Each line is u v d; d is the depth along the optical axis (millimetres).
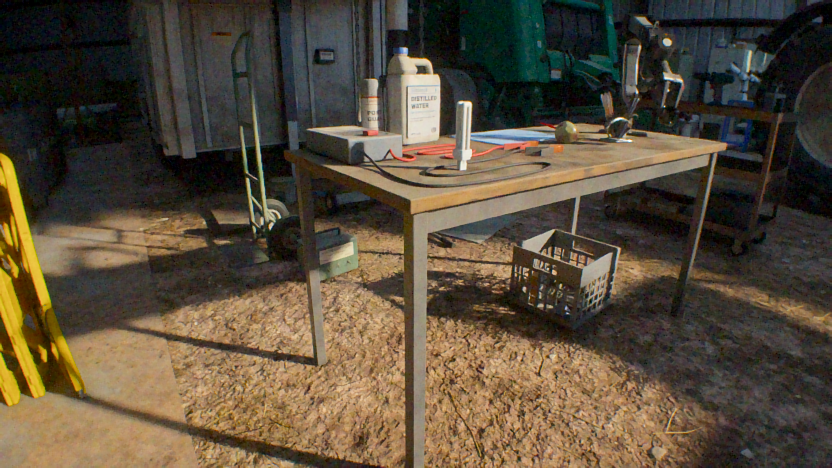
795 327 1680
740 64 7983
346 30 3824
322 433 1223
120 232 2846
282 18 3377
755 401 1284
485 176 930
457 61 15959
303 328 1748
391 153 1082
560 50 5780
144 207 3416
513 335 1698
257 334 1705
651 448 1139
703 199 1613
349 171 983
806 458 1033
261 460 1125
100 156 6014
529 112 5800
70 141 7410
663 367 1484
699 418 1237
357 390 1399
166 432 1199
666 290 2041
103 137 7763
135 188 4059
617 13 10561
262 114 3628
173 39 2967
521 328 1745
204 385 1408
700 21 8796
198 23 3133
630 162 1144
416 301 864
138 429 1201
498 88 6315
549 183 964
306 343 1649
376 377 1461
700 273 2216
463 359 1554
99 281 2129
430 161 1099
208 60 3258
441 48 7470
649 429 1211
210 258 2429
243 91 3483
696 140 1577
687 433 1184
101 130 7711
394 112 1315
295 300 1969
